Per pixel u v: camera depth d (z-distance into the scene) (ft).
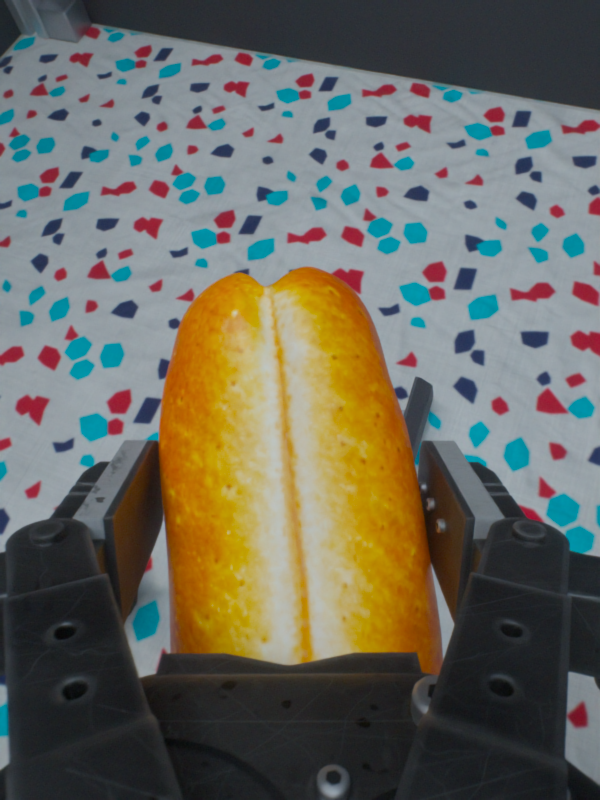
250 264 1.752
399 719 0.207
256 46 2.166
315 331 0.402
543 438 1.432
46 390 1.628
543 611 0.231
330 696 0.216
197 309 0.429
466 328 1.587
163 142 2.020
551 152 1.832
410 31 1.902
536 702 0.190
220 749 0.195
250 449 0.392
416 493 0.418
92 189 1.953
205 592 0.390
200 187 1.910
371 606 0.373
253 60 2.166
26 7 2.244
